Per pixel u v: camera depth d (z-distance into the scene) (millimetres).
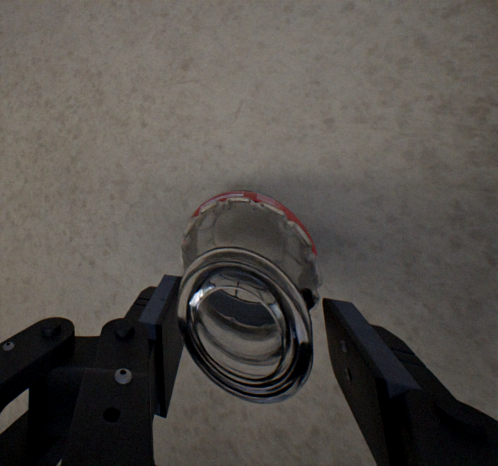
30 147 306
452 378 159
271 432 182
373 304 175
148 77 266
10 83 339
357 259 181
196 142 236
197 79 246
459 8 188
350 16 210
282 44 224
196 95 244
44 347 71
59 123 297
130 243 241
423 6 195
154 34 273
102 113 278
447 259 167
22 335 76
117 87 277
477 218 166
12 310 275
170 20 269
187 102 246
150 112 258
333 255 186
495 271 160
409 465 58
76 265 257
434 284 167
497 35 179
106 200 258
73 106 294
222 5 251
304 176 201
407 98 187
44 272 269
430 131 180
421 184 177
